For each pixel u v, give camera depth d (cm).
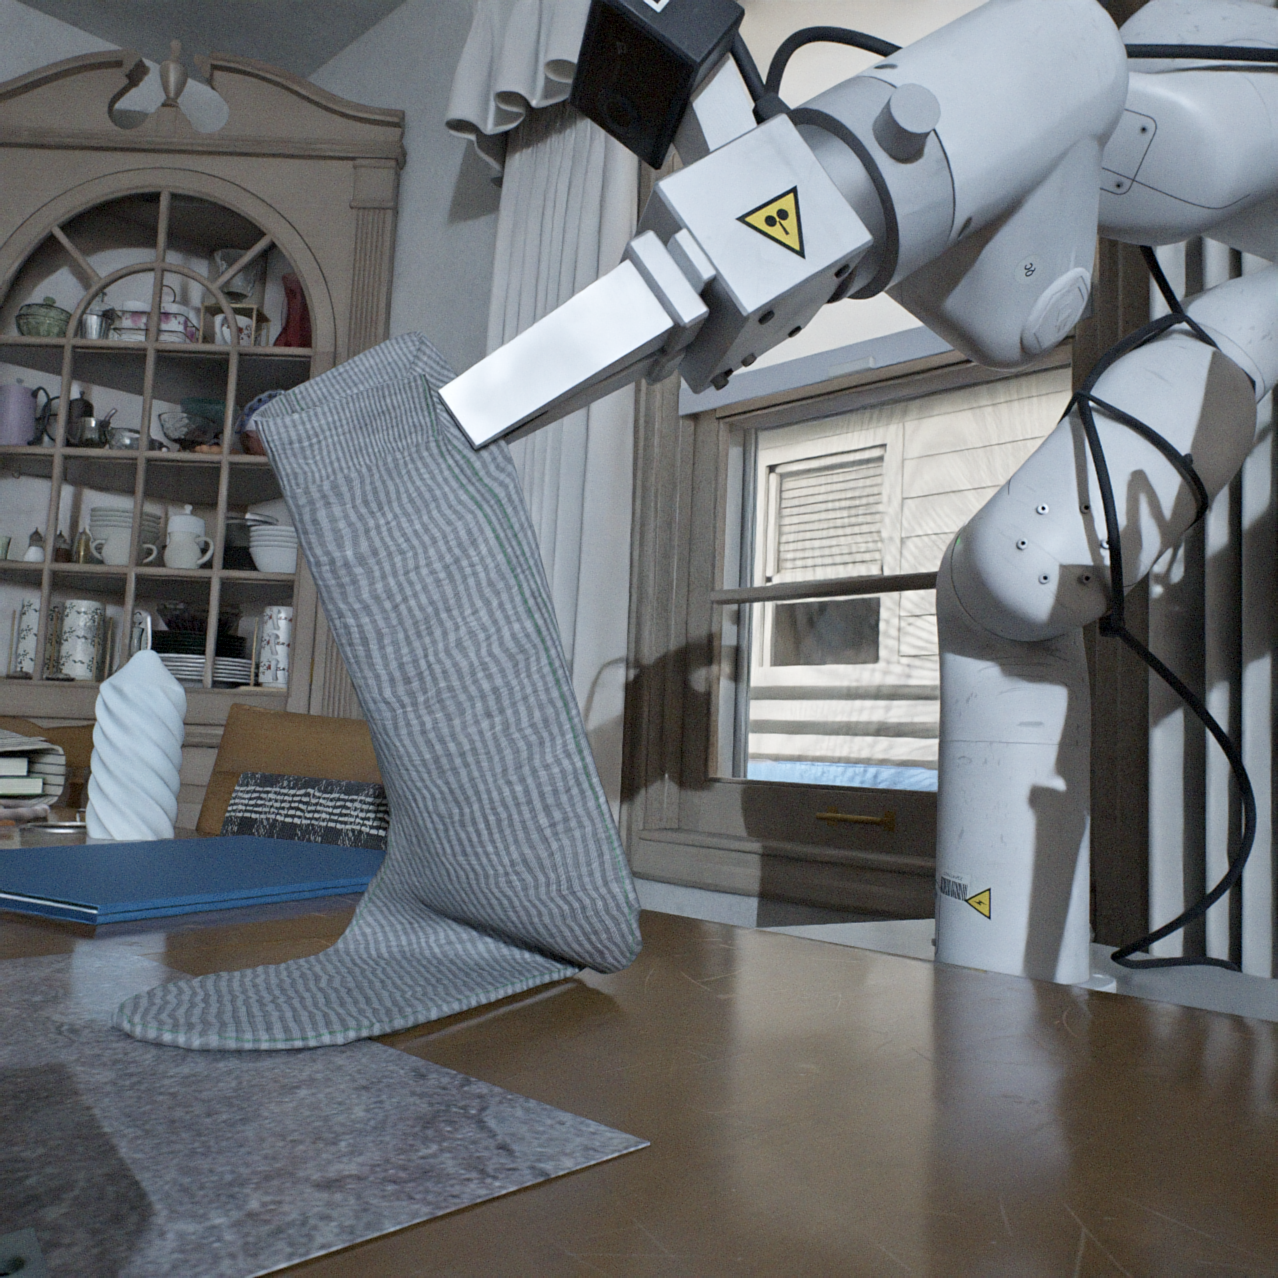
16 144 236.6
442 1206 22.4
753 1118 29.0
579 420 171.3
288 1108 27.8
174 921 54.1
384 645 35.9
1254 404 65.4
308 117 236.5
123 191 236.6
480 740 37.7
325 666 225.7
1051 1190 25.1
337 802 95.7
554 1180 24.3
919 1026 39.8
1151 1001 45.9
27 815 104.8
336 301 234.1
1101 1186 25.4
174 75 236.3
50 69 236.7
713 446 176.5
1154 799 103.9
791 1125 28.6
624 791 171.8
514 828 38.9
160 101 273.7
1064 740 70.5
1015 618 66.2
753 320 38.6
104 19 257.0
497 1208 22.7
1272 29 59.6
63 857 70.0
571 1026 37.6
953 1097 31.6
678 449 177.0
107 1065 30.7
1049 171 44.1
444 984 40.8
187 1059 31.5
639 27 39.5
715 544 174.9
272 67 237.2
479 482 38.0
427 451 37.1
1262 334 72.0
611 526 167.8
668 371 42.6
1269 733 100.1
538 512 174.7
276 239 235.3
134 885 59.2
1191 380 64.7
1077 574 64.1
